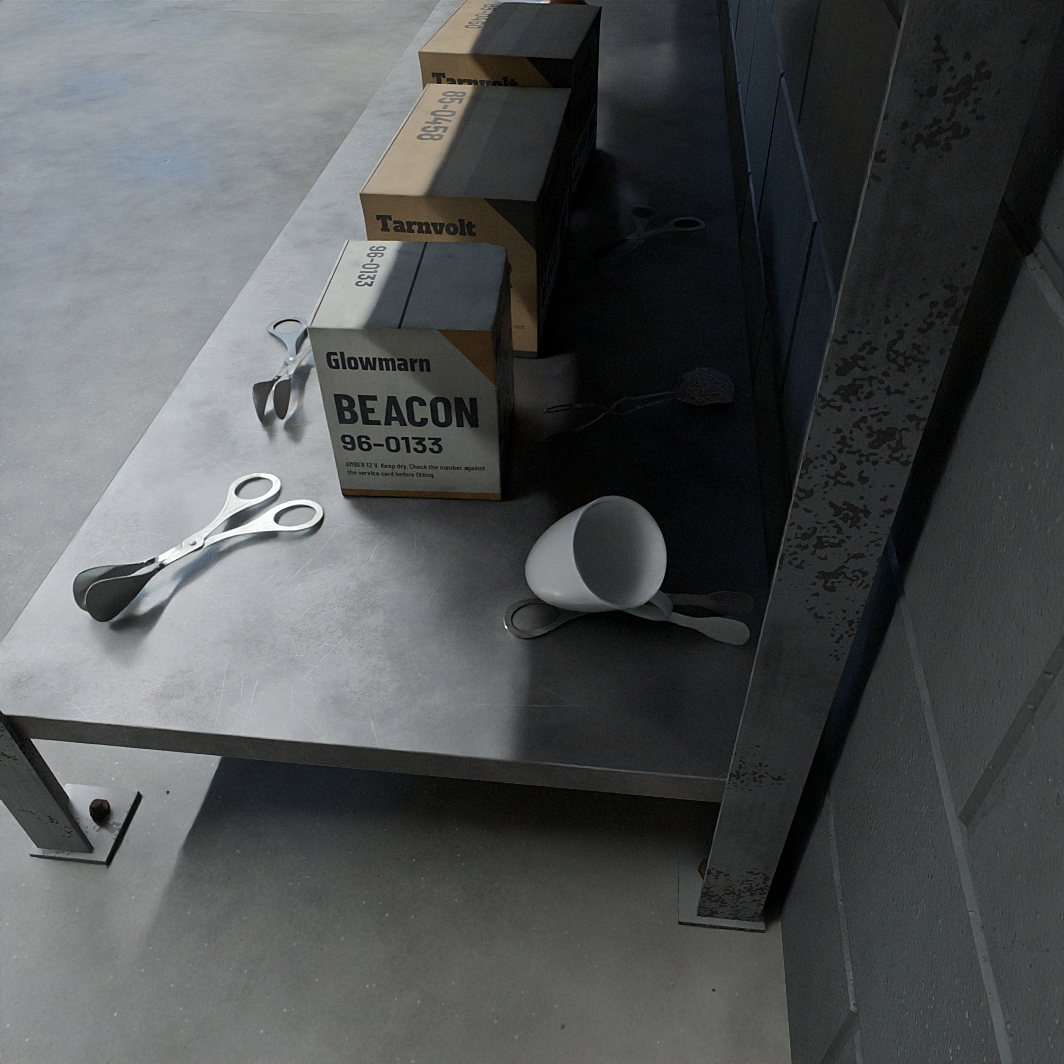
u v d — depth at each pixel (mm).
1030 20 311
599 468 895
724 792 651
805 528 474
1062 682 325
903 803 476
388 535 831
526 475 889
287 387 959
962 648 408
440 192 926
